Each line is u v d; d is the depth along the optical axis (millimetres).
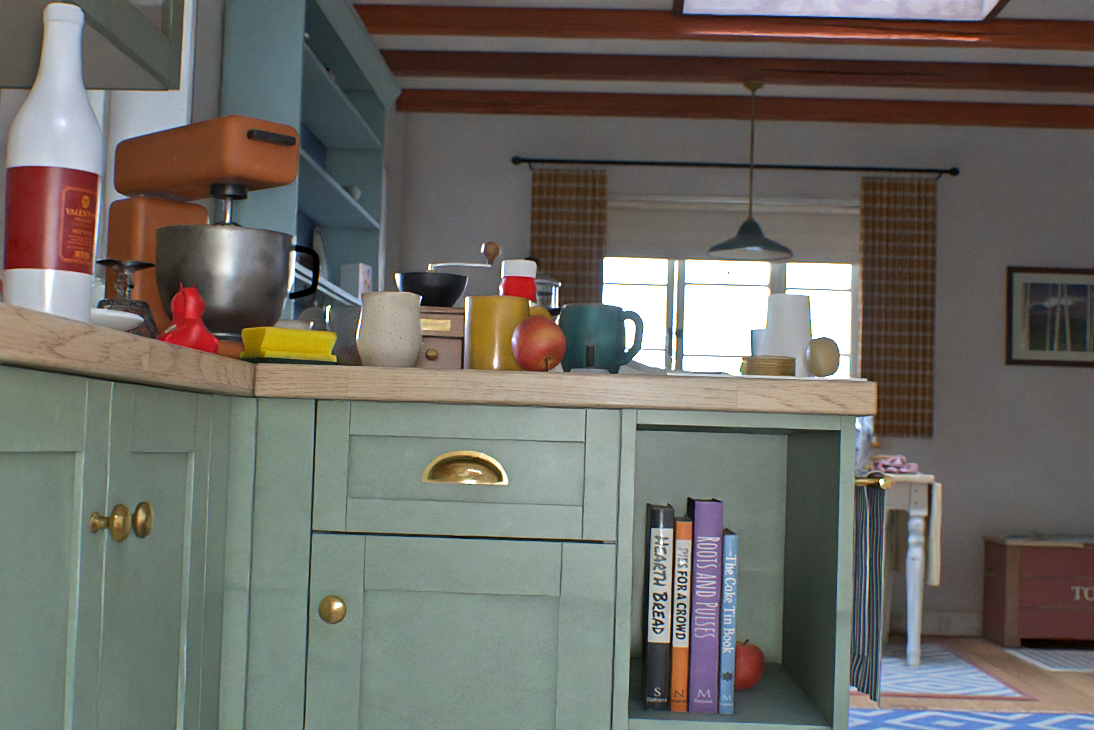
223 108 3988
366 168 5402
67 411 1299
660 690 1901
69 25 1340
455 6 5744
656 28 5705
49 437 1259
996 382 7291
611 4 5663
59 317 1193
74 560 1339
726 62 6349
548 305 7287
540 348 1828
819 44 6112
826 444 1956
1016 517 7252
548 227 7338
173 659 1668
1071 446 7258
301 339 1900
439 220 7457
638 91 7028
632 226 7536
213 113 3942
